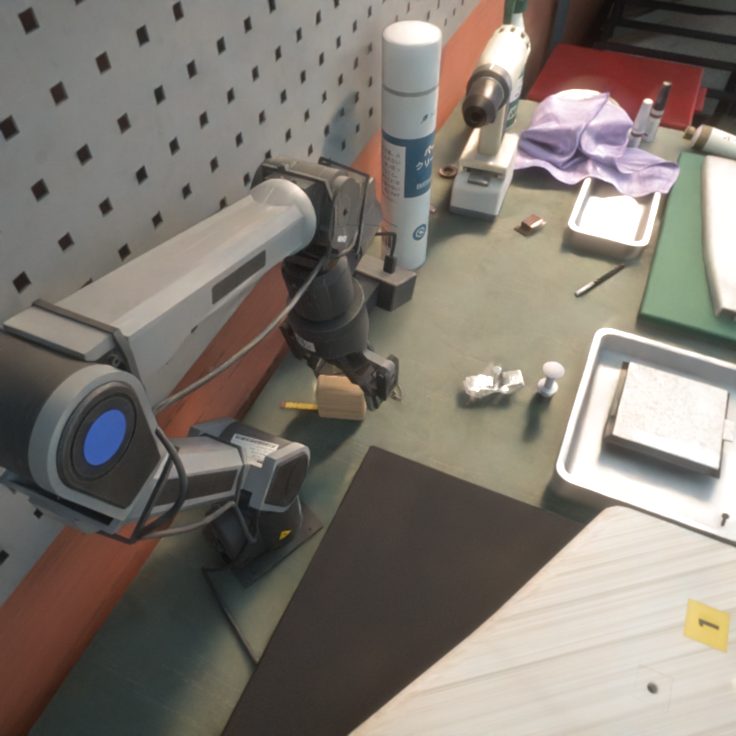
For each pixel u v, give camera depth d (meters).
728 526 0.649
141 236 0.448
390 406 0.753
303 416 0.746
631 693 0.440
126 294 0.324
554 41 1.938
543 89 1.638
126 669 0.576
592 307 0.848
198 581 0.626
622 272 0.889
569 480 0.654
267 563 0.630
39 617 0.532
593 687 0.443
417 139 0.735
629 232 0.940
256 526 0.554
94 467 0.283
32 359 0.276
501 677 0.447
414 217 0.824
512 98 1.063
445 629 0.574
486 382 0.752
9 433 0.262
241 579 0.620
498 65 0.782
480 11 1.178
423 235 0.860
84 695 0.563
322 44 0.600
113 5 0.362
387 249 0.877
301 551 0.643
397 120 0.719
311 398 0.763
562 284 0.877
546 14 1.806
